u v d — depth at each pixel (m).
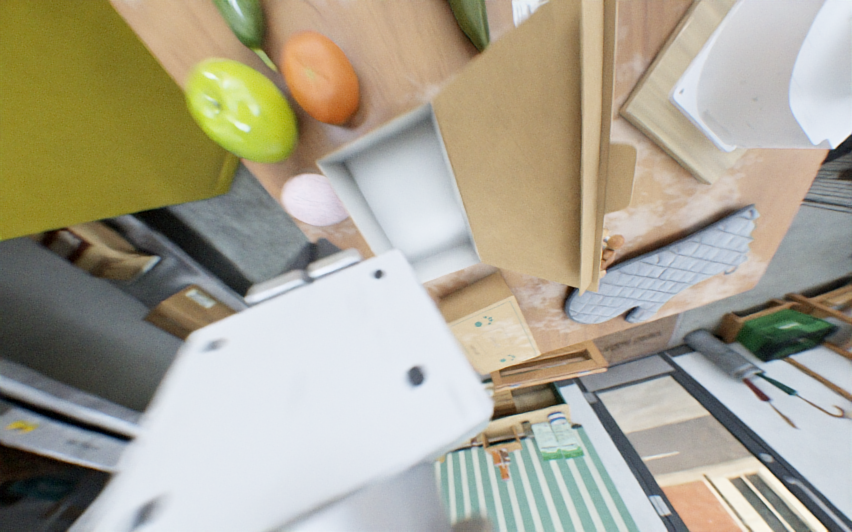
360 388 0.054
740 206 0.276
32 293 0.882
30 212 0.464
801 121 0.149
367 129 0.219
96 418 0.641
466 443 2.117
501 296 0.282
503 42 0.099
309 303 0.083
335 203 0.218
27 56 0.325
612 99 0.083
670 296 0.337
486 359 0.354
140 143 0.577
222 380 0.064
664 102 0.199
